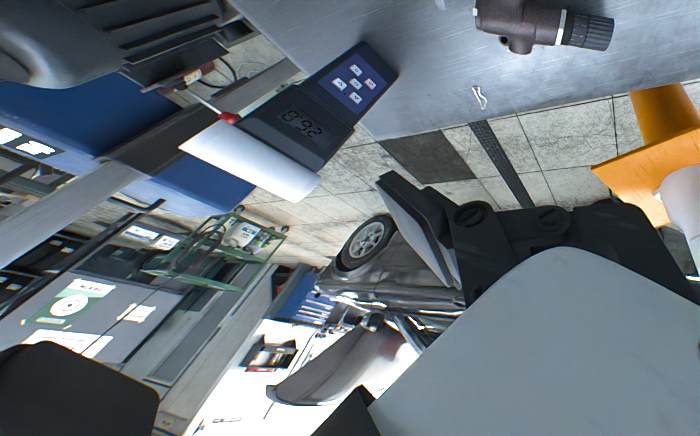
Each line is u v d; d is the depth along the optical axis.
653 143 0.492
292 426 4.643
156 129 0.665
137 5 0.385
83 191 0.569
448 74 0.391
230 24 0.555
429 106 0.445
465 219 0.067
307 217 3.273
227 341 4.677
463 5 0.314
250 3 0.341
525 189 2.222
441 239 0.067
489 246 0.056
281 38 0.375
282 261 5.273
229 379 4.007
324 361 2.186
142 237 3.781
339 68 0.315
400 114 0.467
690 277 1.637
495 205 2.499
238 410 4.049
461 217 0.067
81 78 0.358
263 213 3.334
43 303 2.971
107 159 0.601
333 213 3.084
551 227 0.065
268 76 0.922
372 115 0.477
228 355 4.664
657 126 0.631
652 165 0.530
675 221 0.523
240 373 4.127
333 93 0.301
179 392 4.102
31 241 0.511
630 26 0.311
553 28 0.268
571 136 1.682
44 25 0.314
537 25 0.268
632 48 0.331
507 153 1.883
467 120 0.460
